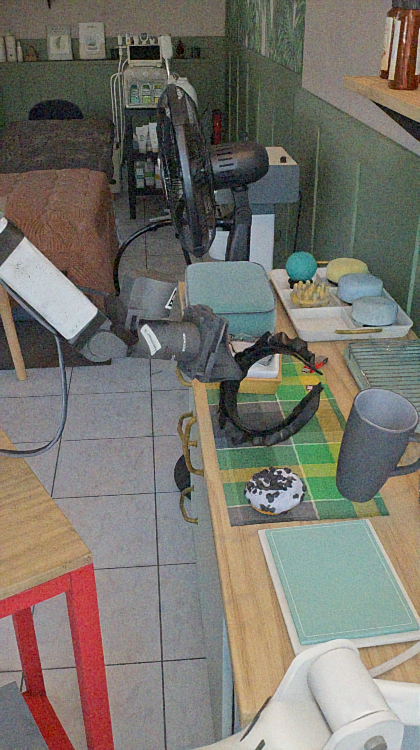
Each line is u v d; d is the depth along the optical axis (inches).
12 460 42.62
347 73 78.48
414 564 34.73
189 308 42.24
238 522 37.50
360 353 53.99
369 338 56.93
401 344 56.21
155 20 212.26
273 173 91.27
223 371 43.11
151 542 82.42
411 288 61.98
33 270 34.48
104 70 213.43
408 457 42.69
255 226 97.20
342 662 14.50
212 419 46.37
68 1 207.72
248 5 167.22
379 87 51.40
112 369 119.82
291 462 42.21
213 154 72.84
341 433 44.95
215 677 52.88
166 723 61.83
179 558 80.09
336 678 14.23
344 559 34.25
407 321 57.63
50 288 35.26
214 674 53.85
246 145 73.26
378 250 71.01
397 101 46.25
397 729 13.58
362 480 37.11
